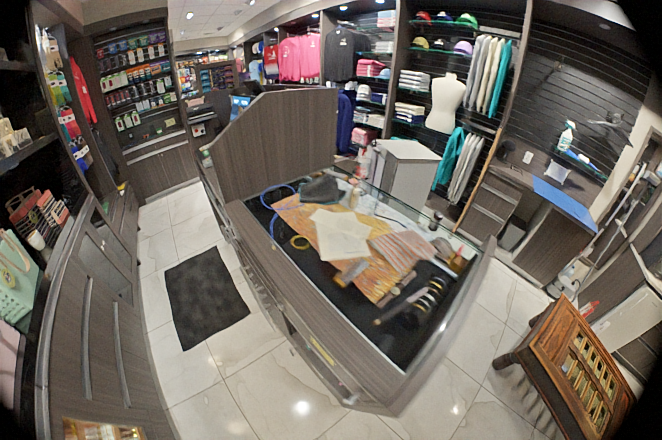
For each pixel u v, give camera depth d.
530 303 1.238
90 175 1.290
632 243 0.551
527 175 1.344
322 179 0.809
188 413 0.743
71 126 0.914
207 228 2.031
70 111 0.862
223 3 2.009
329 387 0.776
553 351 0.602
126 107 1.704
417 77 1.656
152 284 1.428
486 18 1.002
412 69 1.903
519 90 1.164
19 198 0.420
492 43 0.888
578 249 0.911
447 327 0.392
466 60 1.282
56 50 0.497
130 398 0.510
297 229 0.655
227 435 0.691
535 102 1.096
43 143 0.491
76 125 0.962
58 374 0.236
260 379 0.986
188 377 0.920
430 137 2.160
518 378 0.793
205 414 0.763
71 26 0.529
